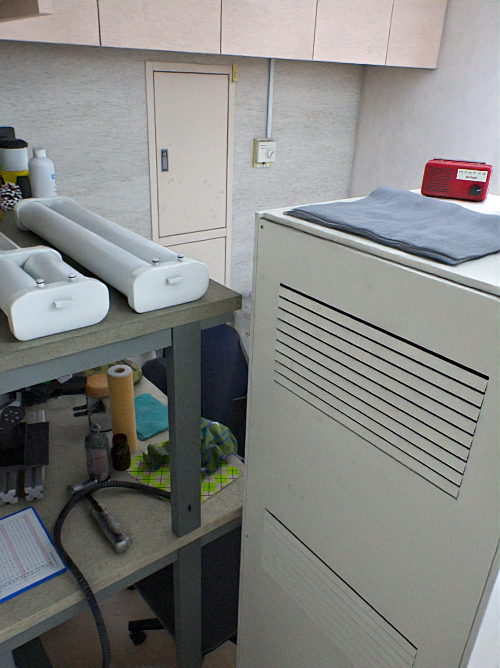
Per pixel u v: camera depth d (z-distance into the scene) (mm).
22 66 1835
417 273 722
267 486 1152
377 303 789
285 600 1206
